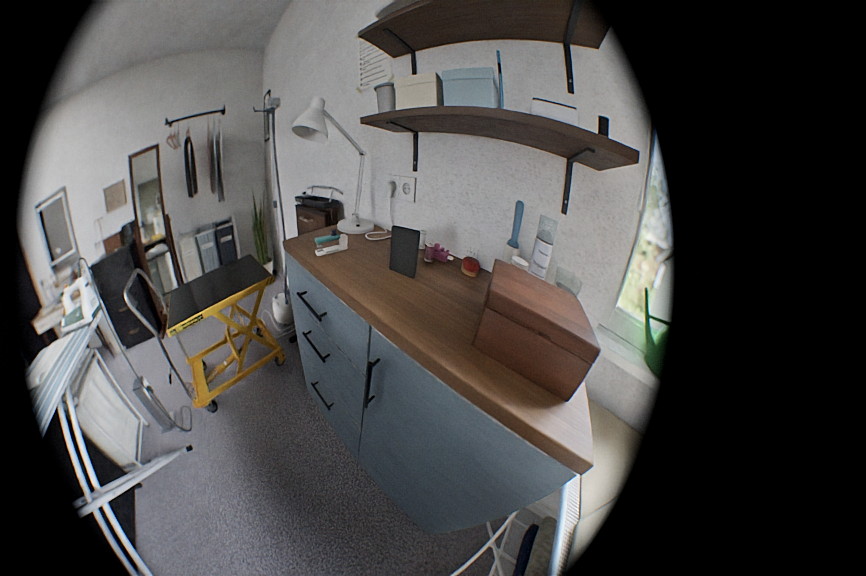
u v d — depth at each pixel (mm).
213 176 1733
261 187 2181
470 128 372
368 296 416
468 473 220
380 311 372
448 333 306
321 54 850
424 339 302
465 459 227
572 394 103
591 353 83
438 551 311
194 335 1455
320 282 539
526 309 180
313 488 646
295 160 1413
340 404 665
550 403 129
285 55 1180
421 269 511
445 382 252
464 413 228
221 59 1271
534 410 137
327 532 463
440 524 300
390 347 354
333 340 561
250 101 1721
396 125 506
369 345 421
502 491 148
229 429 839
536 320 166
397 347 338
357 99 764
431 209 637
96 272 675
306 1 771
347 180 977
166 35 569
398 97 428
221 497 493
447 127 433
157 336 593
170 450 568
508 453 152
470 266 461
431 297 401
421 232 616
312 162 1214
